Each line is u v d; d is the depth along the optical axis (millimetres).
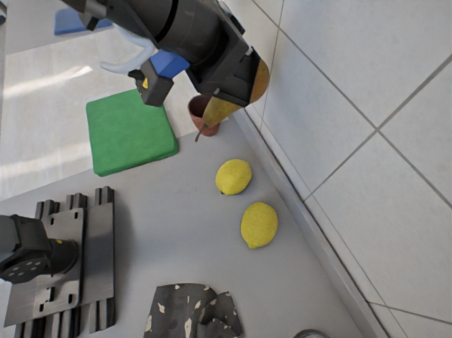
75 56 732
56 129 587
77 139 570
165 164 532
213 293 393
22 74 693
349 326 376
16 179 518
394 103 182
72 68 704
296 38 264
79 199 463
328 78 241
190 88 653
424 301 237
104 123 567
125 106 595
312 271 417
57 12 824
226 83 254
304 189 408
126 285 410
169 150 528
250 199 487
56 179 516
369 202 257
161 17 166
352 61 204
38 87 664
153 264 427
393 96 180
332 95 245
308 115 303
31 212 480
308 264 423
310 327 376
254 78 255
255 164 529
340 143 264
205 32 198
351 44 198
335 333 372
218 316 381
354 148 245
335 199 323
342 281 359
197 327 346
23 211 481
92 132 555
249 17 350
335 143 273
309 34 242
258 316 385
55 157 545
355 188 271
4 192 502
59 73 693
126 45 757
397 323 299
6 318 358
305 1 228
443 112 151
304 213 410
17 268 280
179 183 508
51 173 524
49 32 802
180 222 465
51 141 568
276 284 408
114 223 463
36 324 366
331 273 389
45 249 301
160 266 425
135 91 621
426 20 140
